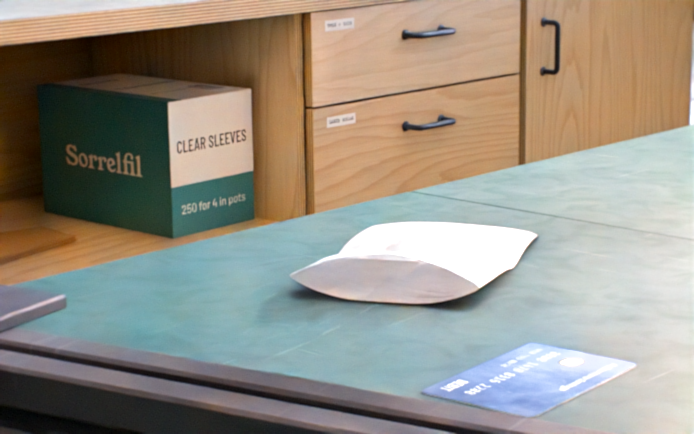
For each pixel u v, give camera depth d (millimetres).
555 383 678
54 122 2835
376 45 2812
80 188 2820
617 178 1102
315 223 981
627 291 820
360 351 728
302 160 2748
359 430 512
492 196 1050
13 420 595
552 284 836
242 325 771
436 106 2951
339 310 794
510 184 1087
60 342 610
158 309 800
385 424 517
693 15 3524
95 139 2769
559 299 807
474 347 731
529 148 3171
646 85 3433
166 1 2488
